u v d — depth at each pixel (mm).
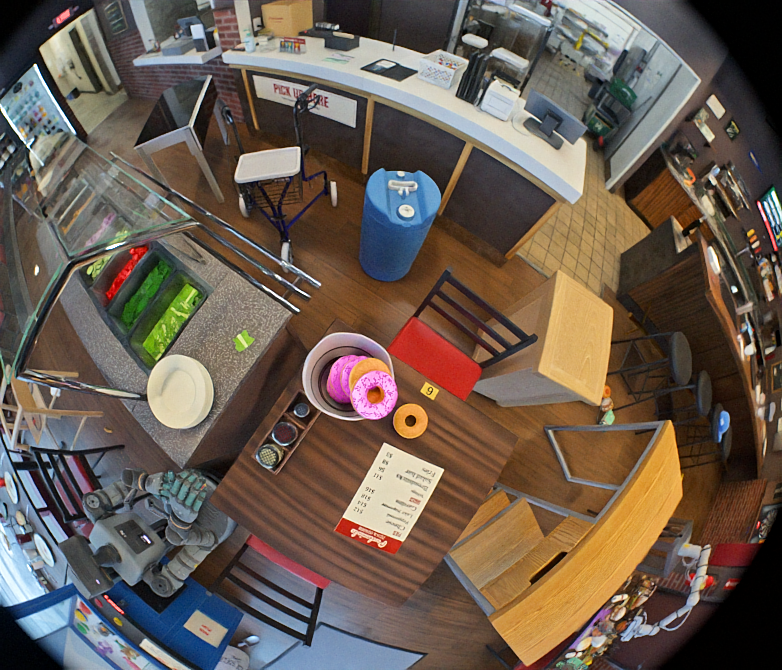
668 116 1080
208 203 1922
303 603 733
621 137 2198
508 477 1480
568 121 952
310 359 681
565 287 975
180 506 457
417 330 1225
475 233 1767
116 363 724
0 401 657
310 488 771
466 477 802
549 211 1240
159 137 1181
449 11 1693
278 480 771
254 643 970
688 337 1435
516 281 1875
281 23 1243
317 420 835
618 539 510
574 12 3072
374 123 1444
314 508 752
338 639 1061
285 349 962
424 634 1096
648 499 549
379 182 1224
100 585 274
